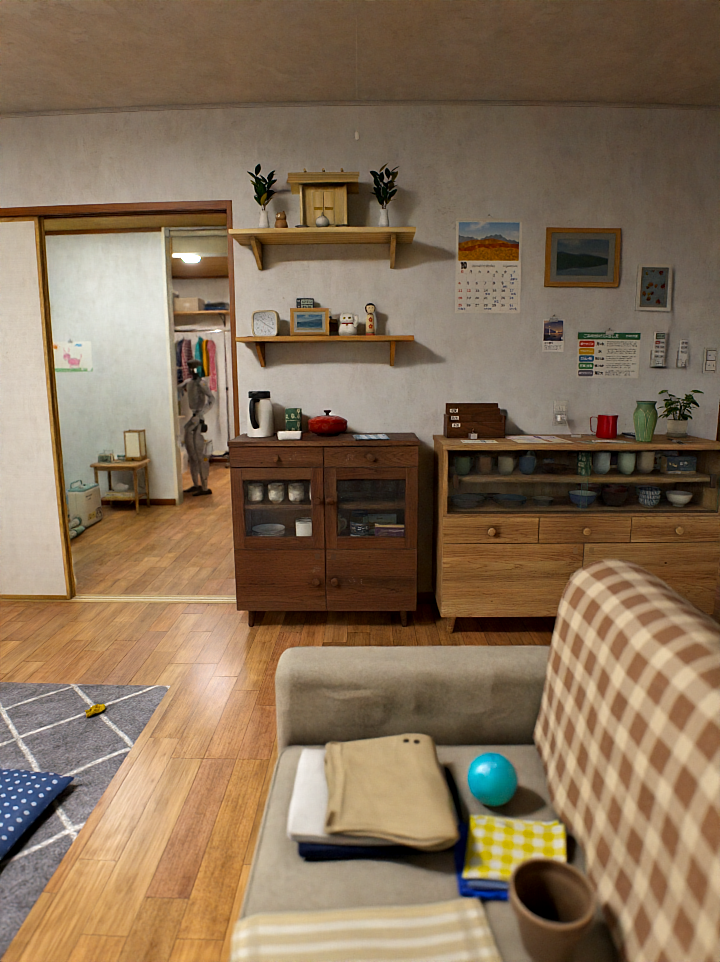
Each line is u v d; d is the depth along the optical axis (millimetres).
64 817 1574
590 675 1002
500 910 845
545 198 2756
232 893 1349
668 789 724
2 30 2025
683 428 2769
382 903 862
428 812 958
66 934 1230
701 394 2908
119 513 5142
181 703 2165
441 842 910
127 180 2760
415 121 2703
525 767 1176
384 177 2748
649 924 707
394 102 2681
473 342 2877
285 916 838
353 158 2735
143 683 2305
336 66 2372
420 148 2724
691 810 673
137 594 3247
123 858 1446
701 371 2888
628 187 2742
